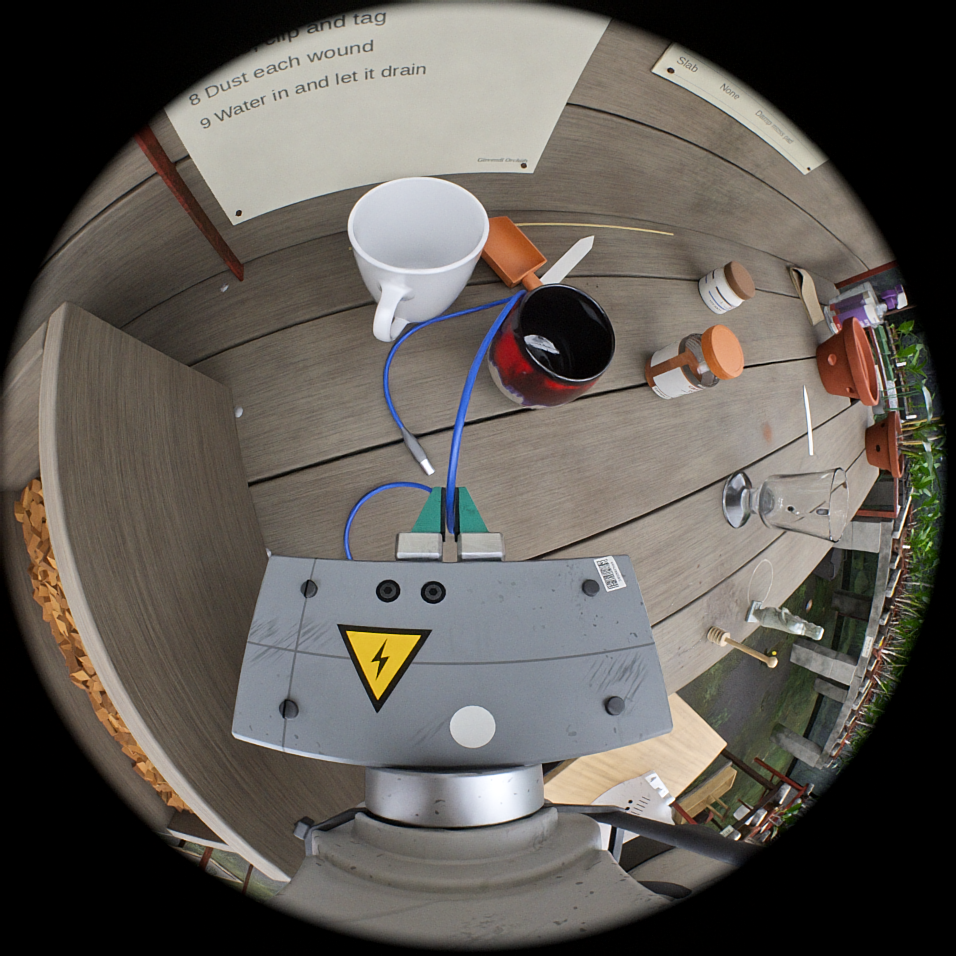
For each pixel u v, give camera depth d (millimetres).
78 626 59
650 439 313
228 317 242
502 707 81
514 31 72
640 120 152
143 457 120
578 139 184
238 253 222
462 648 93
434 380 276
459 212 197
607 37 69
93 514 78
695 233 344
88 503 76
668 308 324
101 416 89
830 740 937
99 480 85
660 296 322
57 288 99
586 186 253
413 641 93
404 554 123
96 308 159
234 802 81
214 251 202
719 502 332
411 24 61
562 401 232
